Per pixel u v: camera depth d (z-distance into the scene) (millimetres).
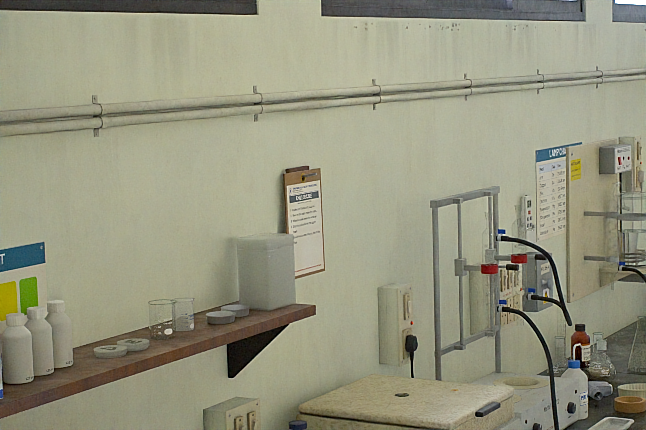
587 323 5032
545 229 4653
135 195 2799
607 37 5119
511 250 4424
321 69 3398
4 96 2475
